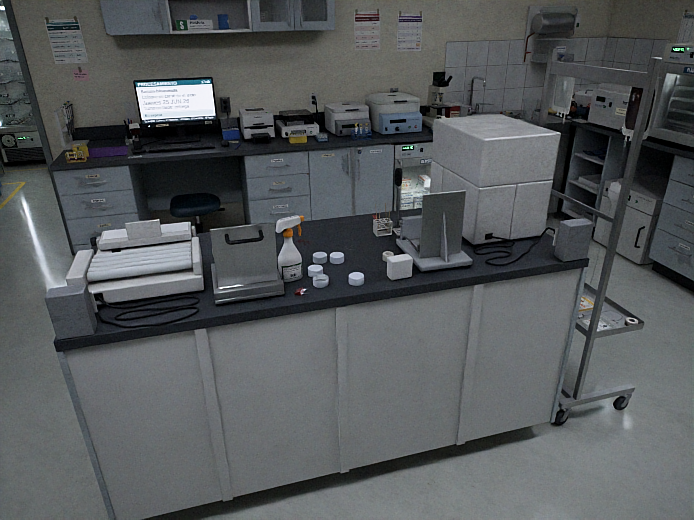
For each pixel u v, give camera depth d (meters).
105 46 3.591
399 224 1.939
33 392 2.614
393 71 4.222
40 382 2.685
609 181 3.965
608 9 4.517
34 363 2.834
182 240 1.958
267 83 3.990
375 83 4.223
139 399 1.613
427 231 1.789
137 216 3.474
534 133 1.869
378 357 1.810
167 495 1.808
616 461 2.160
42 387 2.649
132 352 1.538
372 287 1.705
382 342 1.786
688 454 2.189
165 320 1.539
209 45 3.768
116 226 3.463
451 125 2.027
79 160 3.265
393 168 3.890
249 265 1.595
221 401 1.703
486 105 4.573
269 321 1.624
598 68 1.924
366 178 3.820
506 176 1.887
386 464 2.164
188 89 3.637
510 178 1.895
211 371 1.631
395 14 4.038
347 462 1.974
